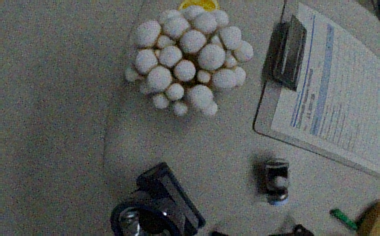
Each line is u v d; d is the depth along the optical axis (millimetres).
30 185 62
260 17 150
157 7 145
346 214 184
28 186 60
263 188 174
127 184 170
